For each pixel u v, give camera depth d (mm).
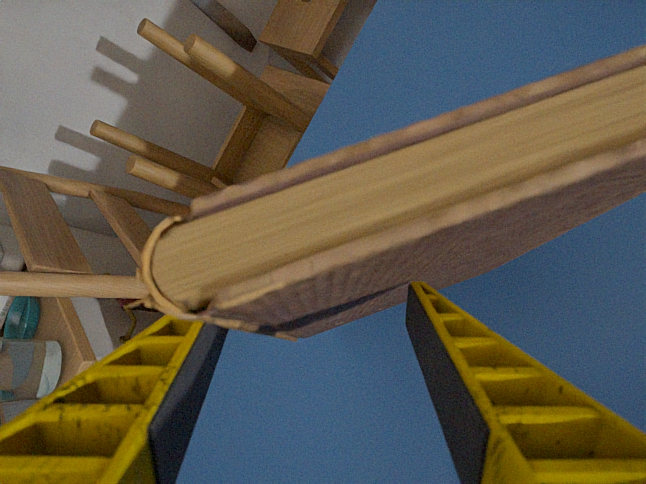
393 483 279
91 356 517
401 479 276
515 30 301
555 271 249
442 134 73
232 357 401
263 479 345
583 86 74
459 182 70
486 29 315
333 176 72
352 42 1143
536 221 100
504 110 73
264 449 352
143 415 72
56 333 565
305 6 851
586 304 236
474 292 275
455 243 86
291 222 70
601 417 72
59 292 459
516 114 73
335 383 324
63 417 74
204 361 104
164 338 98
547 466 62
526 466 62
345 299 115
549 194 70
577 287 240
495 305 265
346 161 70
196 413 97
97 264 770
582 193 83
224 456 378
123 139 676
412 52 354
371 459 292
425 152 72
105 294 496
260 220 70
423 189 70
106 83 813
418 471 271
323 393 329
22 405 574
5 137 751
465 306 277
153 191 979
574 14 277
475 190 70
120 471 62
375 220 69
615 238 234
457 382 84
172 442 81
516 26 301
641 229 228
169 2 817
